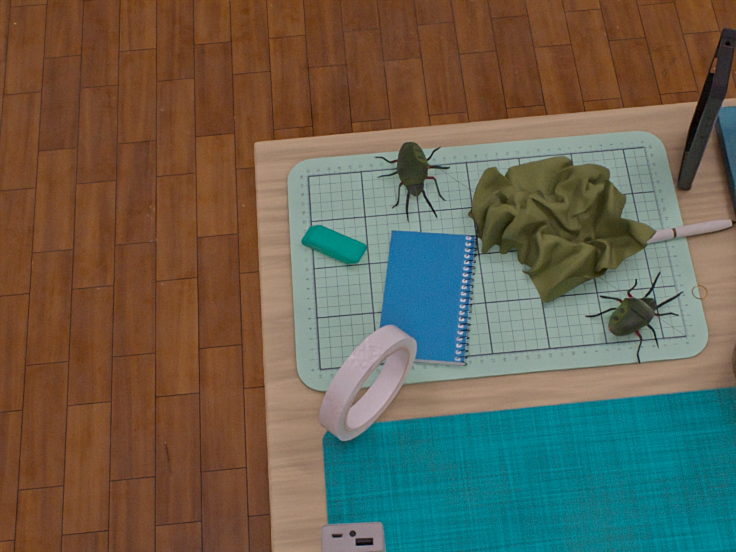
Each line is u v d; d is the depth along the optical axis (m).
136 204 1.955
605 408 0.956
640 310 0.976
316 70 2.080
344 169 1.068
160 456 1.747
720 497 0.919
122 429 1.768
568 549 0.902
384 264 1.021
